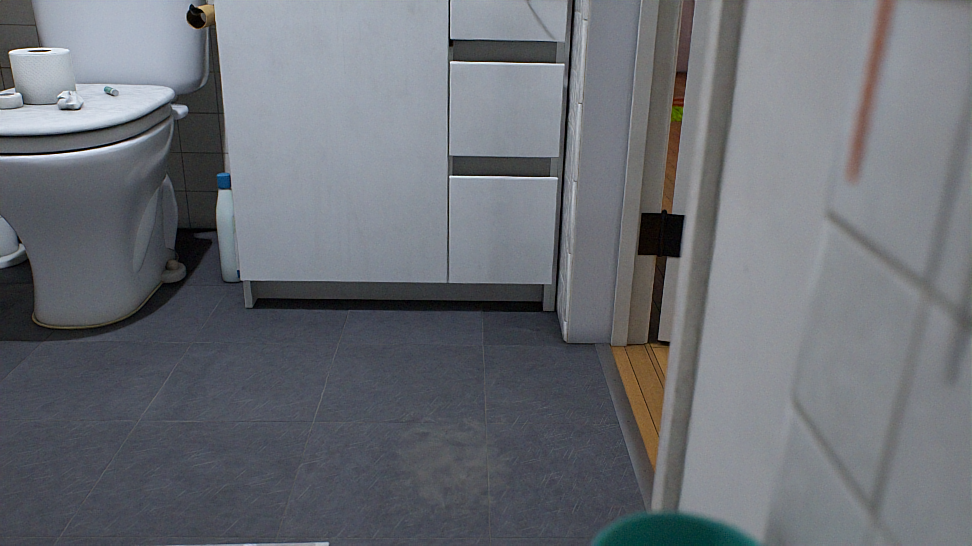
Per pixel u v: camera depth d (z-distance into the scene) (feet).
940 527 1.057
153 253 6.542
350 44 5.484
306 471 4.366
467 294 6.451
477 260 6.081
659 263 7.322
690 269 2.491
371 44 5.488
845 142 1.333
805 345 1.480
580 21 5.160
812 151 1.749
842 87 1.613
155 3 6.359
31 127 4.986
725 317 2.315
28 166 5.057
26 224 5.454
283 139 5.710
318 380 5.260
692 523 1.626
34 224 5.446
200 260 7.126
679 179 5.373
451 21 5.446
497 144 5.761
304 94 5.599
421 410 4.957
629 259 5.558
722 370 2.336
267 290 6.396
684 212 5.441
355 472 4.368
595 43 5.056
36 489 4.172
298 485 4.254
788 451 1.549
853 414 1.296
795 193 1.836
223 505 4.091
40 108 5.423
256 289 6.364
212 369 5.359
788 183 1.876
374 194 5.874
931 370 1.081
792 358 1.841
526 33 5.486
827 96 1.680
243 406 4.950
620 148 5.305
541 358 5.610
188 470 4.350
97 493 4.155
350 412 4.917
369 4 5.393
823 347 1.406
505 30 5.476
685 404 2.664
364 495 4.191
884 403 1.201
